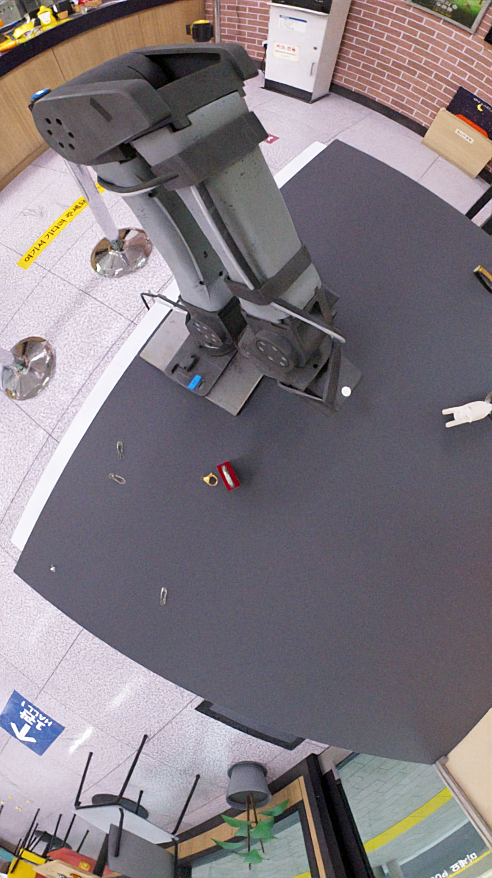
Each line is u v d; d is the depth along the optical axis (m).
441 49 0.555
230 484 0.395
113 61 0.085
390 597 0.475
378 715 0.464
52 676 1.214
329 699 0.466
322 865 0.508
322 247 0.497
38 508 0.479
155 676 1.221
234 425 0.483
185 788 1.187
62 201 1.308
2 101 0.743
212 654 0.469
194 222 0.223
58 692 1.210
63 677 1.214
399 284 0.495
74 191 1.311
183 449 0.482
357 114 1.358
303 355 0.272
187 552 0.476
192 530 0.477
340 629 0.472
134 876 0.402
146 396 0.484
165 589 0.471
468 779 0.348
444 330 0.493
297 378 0.319
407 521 0.479
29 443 1.257
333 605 0.474
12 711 1.196
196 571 0.475
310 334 0.266
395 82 1.018
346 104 1.364
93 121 0.098
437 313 0.494
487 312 0.496
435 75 0.788
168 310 0.493
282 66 1.105
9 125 0.935
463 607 0.474
